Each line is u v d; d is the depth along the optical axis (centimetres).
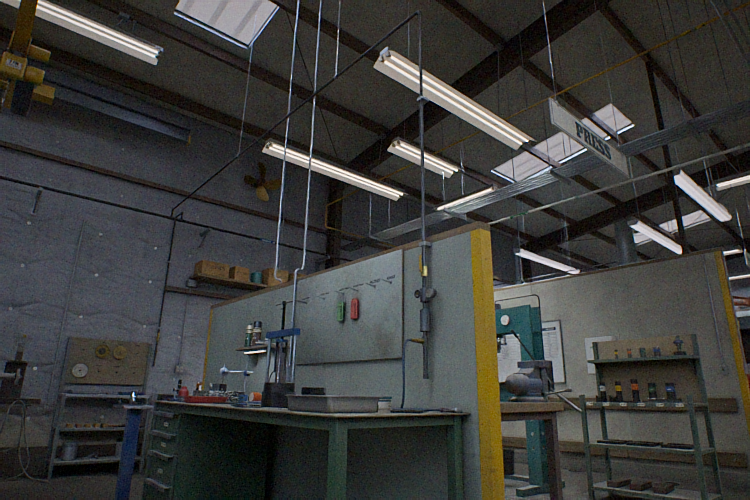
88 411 546.6
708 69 698.9
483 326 215.5
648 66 651.3
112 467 547.0
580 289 659.3
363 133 784.1
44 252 551.6
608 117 804.9
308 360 314.4
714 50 663.2
